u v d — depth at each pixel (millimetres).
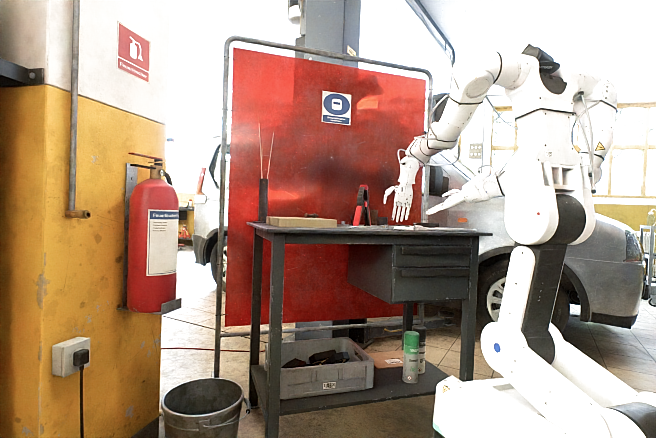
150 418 1420
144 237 1185
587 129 1194
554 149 1110
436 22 4474
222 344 2514
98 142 1147
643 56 5189
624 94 6474
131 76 1264
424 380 1623
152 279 1194
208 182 4117
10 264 1023
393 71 6064
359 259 1717
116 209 1225
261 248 1718
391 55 5453
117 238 1233
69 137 1054
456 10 4197
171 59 5897
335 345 1760
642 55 5159
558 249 1130
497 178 1413
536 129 1133
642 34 4583
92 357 1157
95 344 1166
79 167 1088
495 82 1121
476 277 1526
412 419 1678
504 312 1213
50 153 1003
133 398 1331
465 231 1503
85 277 1122
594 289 2407
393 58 5556
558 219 1054
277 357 1276
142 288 1188
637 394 983
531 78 1105
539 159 1087
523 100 1152
